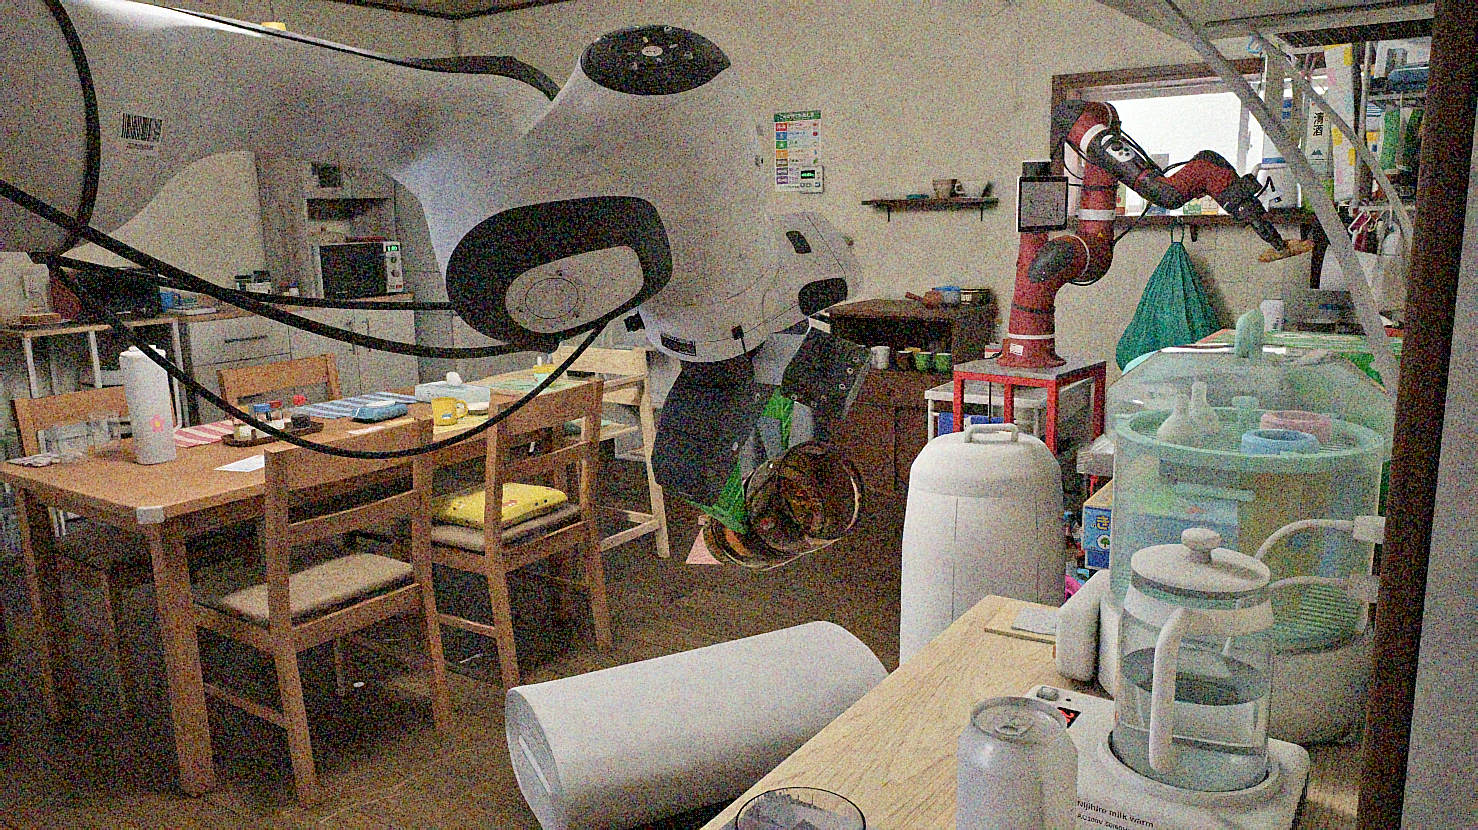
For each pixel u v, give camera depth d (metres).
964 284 4.710
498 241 0.508
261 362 4.919
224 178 5.167
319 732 2.745
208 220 5.121
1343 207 3.770
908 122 4.730
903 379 4.463
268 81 0.524
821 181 5.006
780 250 0.623
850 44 4.824
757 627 3.353
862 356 0.639
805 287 0.611
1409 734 0.191
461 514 2.963
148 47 0.441
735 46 5.167
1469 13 0.168
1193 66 4.031
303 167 5.081
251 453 2.763
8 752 2.682
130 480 2.510
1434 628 0.185
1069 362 3.276
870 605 3.511
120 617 2.804
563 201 0.511
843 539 4.201
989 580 2.066
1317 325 1.876
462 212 0.519
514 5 5.911
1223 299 4.122
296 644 2.381
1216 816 0.731
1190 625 0.737
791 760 0.906
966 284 4.705
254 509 2.521
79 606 3.680
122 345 4.793
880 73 4.766
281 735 2.734
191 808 2.408
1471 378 0.176
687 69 0.503
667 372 5.735
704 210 0.537
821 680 2.431
